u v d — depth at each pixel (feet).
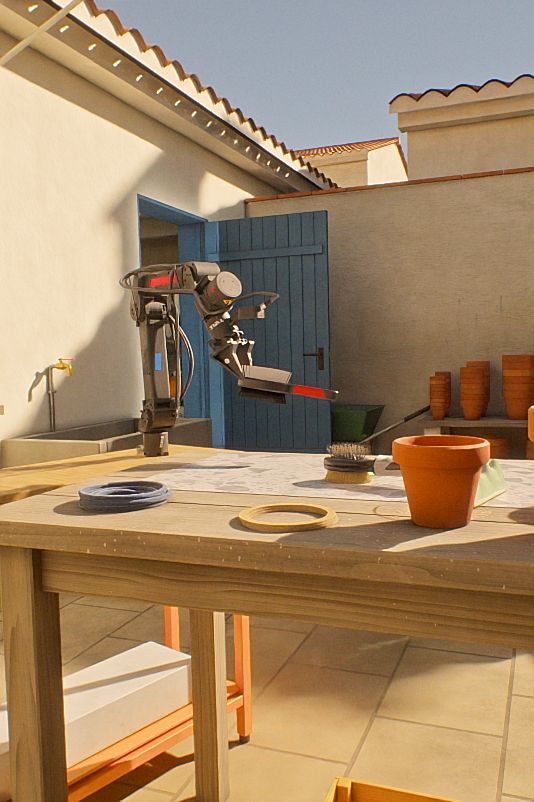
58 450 10.679
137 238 14.745
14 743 3.419
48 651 3.418
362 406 19.000
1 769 4.556
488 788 5.403
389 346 18.807
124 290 14.297
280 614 2.929
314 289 16.736
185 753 5.981
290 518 3.108
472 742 6.038
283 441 17.309
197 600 3.067
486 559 2.440
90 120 13.221
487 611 2.623
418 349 18.536
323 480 3.981
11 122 11.274
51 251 12.190
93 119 13.308
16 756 3.421
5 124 11.149
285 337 17.089
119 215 14.123
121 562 3.195
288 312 17.014
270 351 17.257
